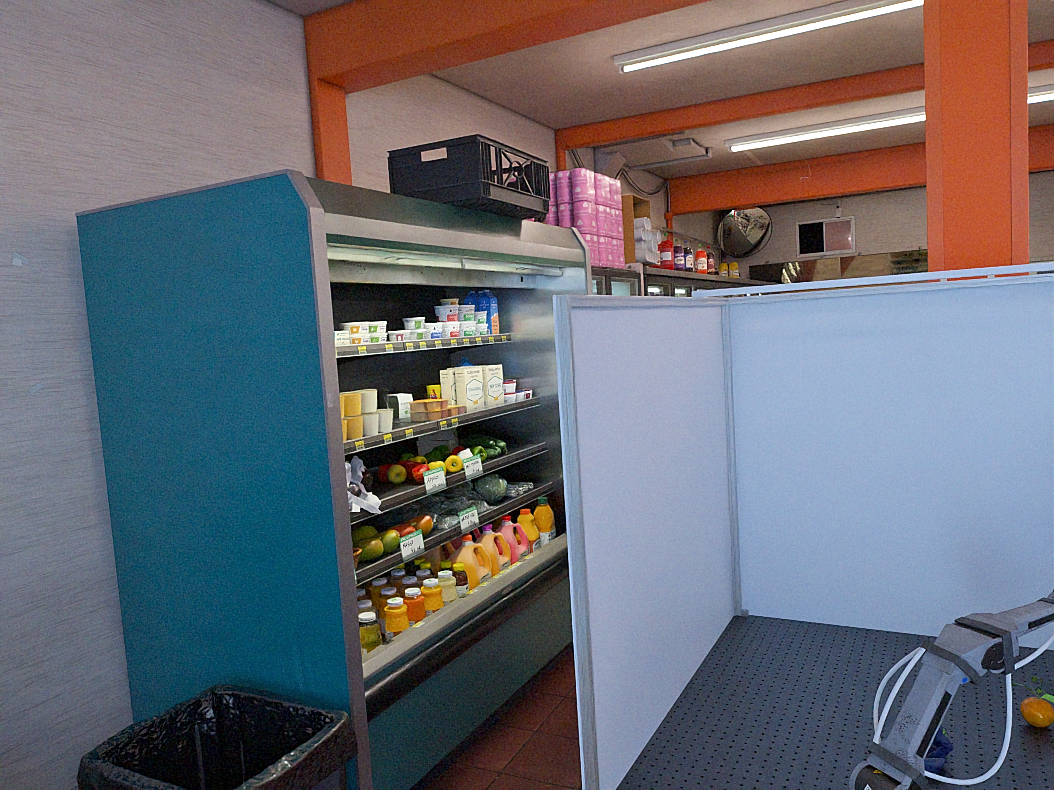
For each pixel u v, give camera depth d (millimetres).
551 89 5008
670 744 1656
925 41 2496
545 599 3441
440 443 3791
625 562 1569
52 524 2595
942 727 1567
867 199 9716
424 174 2890
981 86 2442
